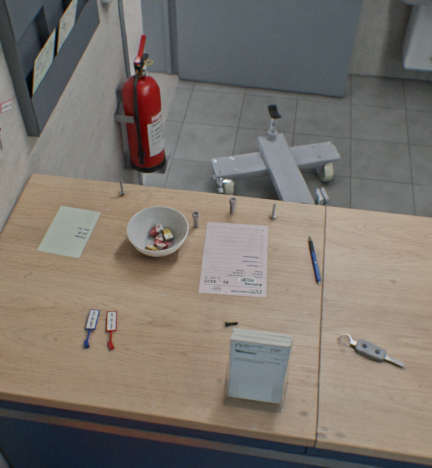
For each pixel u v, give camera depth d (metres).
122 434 1.352
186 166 3.065
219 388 1.174
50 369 1.202
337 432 1.115
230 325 1.269
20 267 1.373
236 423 1.127
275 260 1.384
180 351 1.228
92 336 1.252
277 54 3.312
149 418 1.151
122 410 1.146
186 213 1.482
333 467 1.301
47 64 1.529
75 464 1.562
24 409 1.345
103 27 2.065
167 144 3.179
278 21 3.167
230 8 3.166
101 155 2.214
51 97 1.588
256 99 3.435
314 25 3.145
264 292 1.324
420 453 1.088
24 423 1.407
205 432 1.281
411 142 3.182
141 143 2.377
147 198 1.517
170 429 1.299
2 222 1.471
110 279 1.349
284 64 3.349
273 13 3.140
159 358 1.218
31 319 1.280
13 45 1.354
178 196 1.521
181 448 1.368
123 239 1.427
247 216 1.475
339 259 1.385
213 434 1.282
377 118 3.317
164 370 1.200
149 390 1.172
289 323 1.271
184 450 1.374
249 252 1.399
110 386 1.177
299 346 1.235
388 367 1.203
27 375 1.194
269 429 1.119
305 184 2.692
